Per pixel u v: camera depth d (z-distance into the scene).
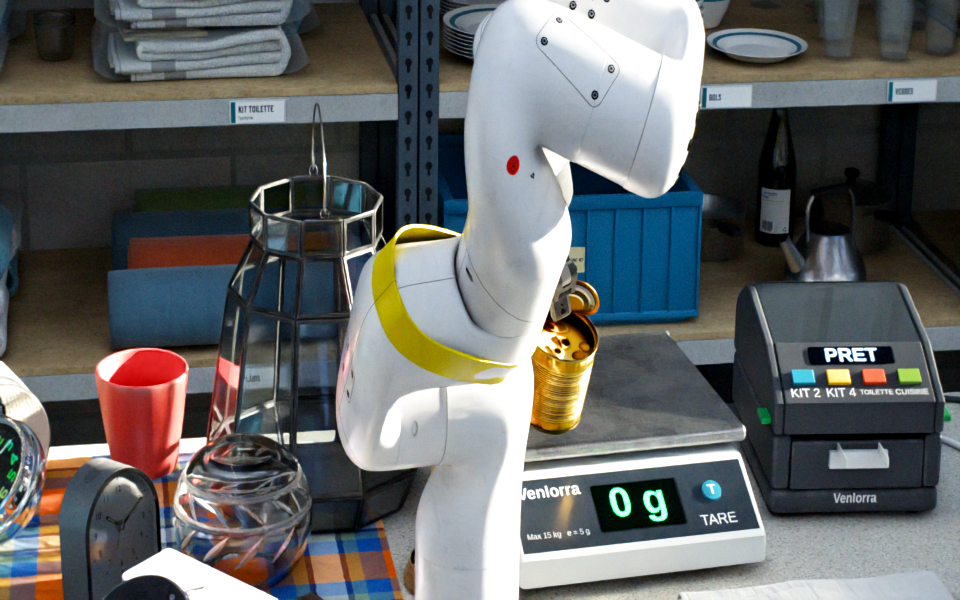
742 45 4.039
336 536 2.257
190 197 4.223
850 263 4.095
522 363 1.684
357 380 1.683
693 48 1.586
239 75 3.754
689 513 2.199
